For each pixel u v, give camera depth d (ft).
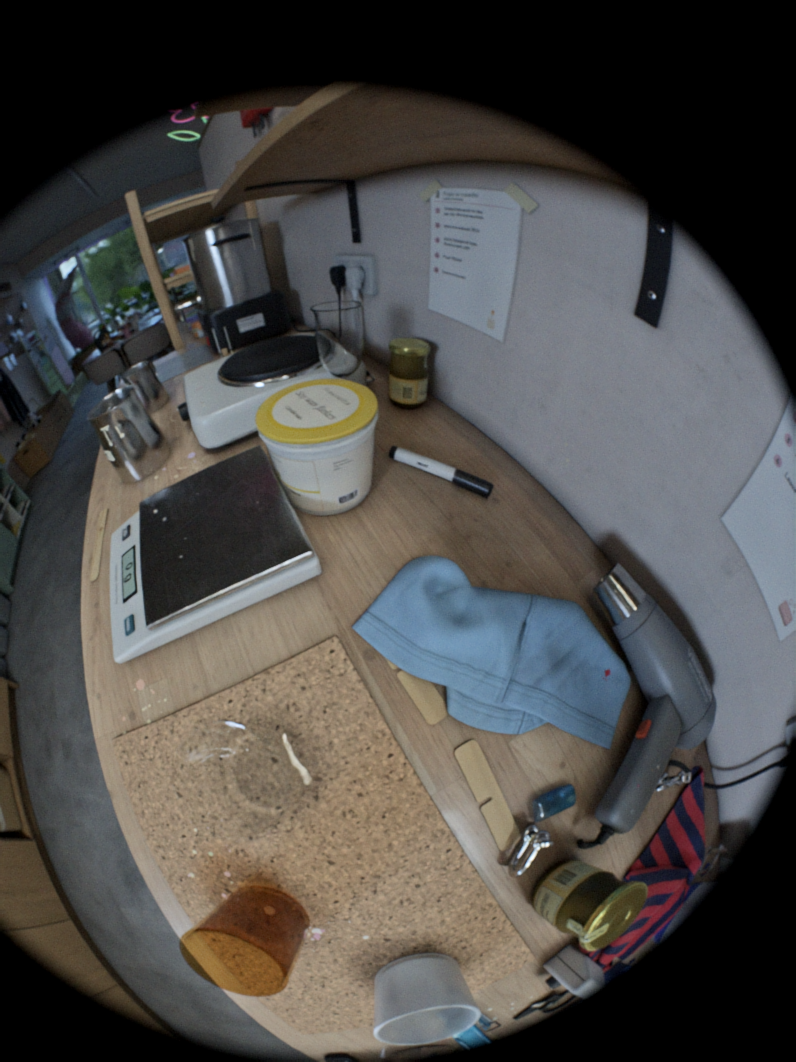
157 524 1.019
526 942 0.305
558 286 0.522
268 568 0.876
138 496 1.330
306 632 0.918
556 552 0.965
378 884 0.521
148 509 1.068
